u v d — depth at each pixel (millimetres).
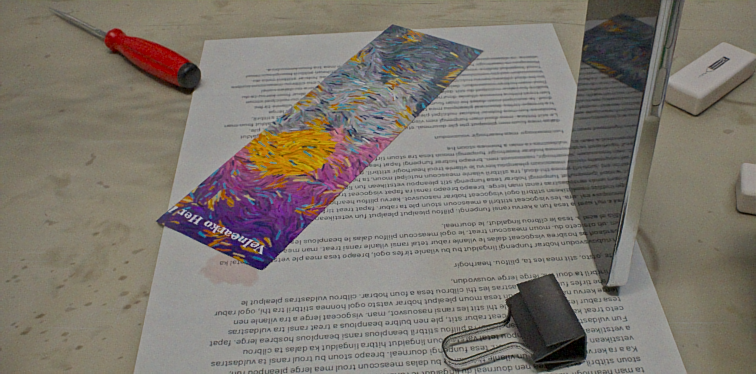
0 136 449
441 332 341
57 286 365
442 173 417
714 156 426
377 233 385
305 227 388
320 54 501
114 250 382
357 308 352
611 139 331
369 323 346
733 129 443
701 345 336
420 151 430
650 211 396
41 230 392
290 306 353
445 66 488
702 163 422
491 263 370
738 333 340
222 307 353
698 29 521
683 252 375
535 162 422
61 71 497
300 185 410
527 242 379
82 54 511
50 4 561
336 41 512
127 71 495
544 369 327
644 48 285
